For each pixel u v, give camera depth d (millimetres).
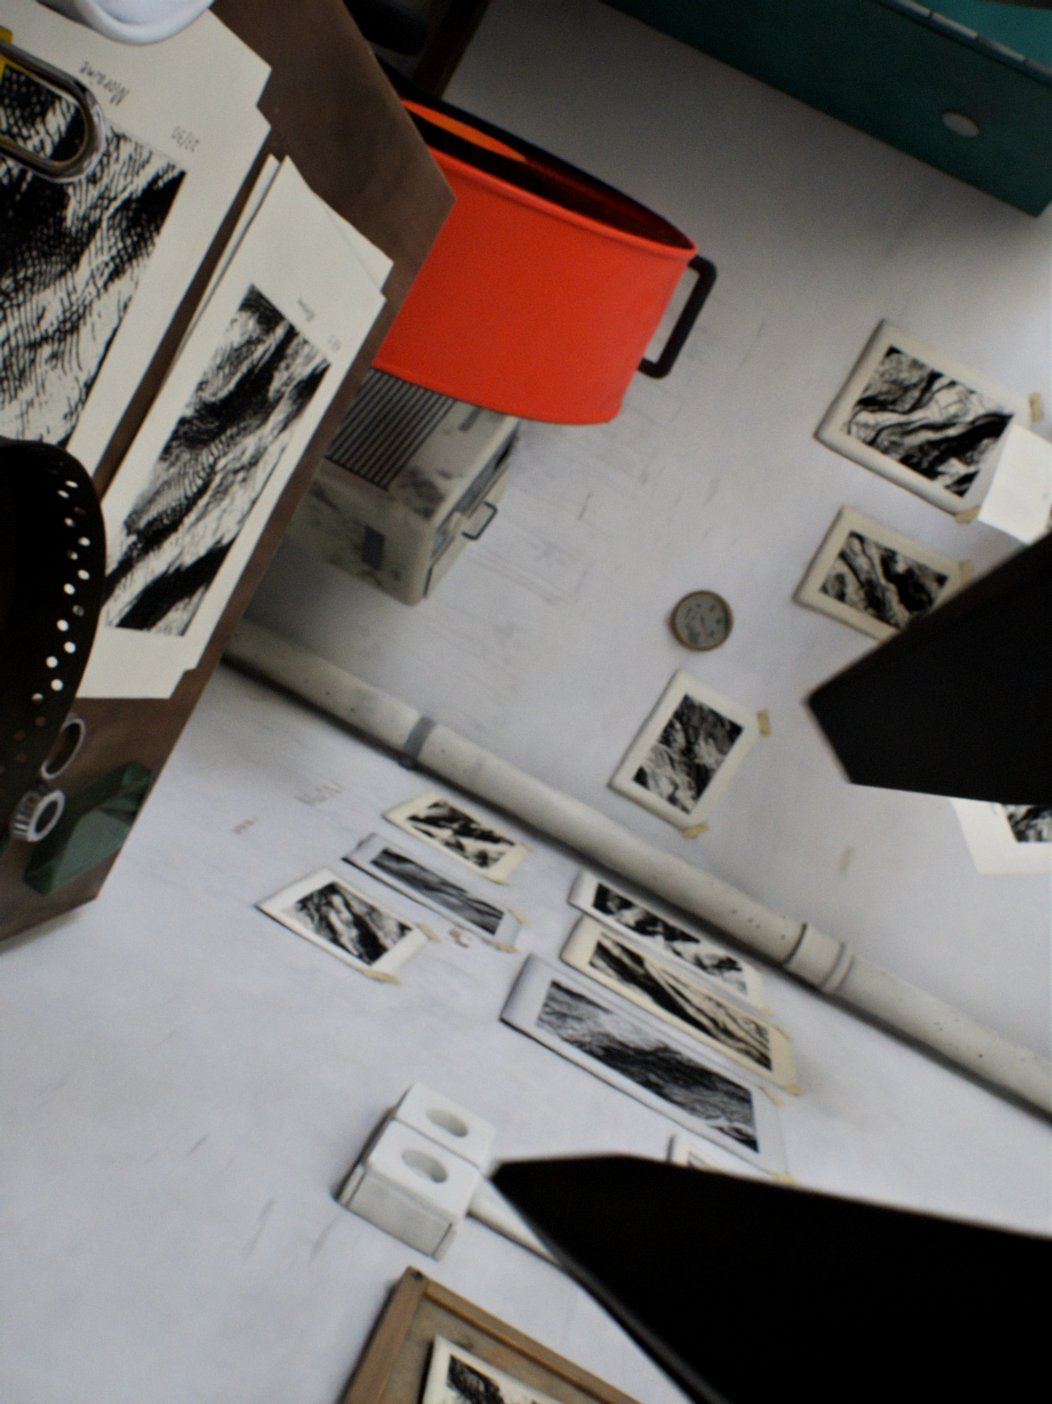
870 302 2366
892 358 2362
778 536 2413
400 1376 798
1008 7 1819
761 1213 58
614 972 1864
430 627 2504
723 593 2431
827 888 2442
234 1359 761
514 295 1387
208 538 972
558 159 1831
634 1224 66
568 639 2473
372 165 905
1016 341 2339
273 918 1427
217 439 895
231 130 703
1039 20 1815
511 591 2481
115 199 638
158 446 818
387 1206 960
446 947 1623
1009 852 1571
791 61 2197
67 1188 829
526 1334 932
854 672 109
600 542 2454
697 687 2445
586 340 1472
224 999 1186
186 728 1960
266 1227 896
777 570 2417
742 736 2442
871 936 2437
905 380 2362
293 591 2534
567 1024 1562
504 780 2400
